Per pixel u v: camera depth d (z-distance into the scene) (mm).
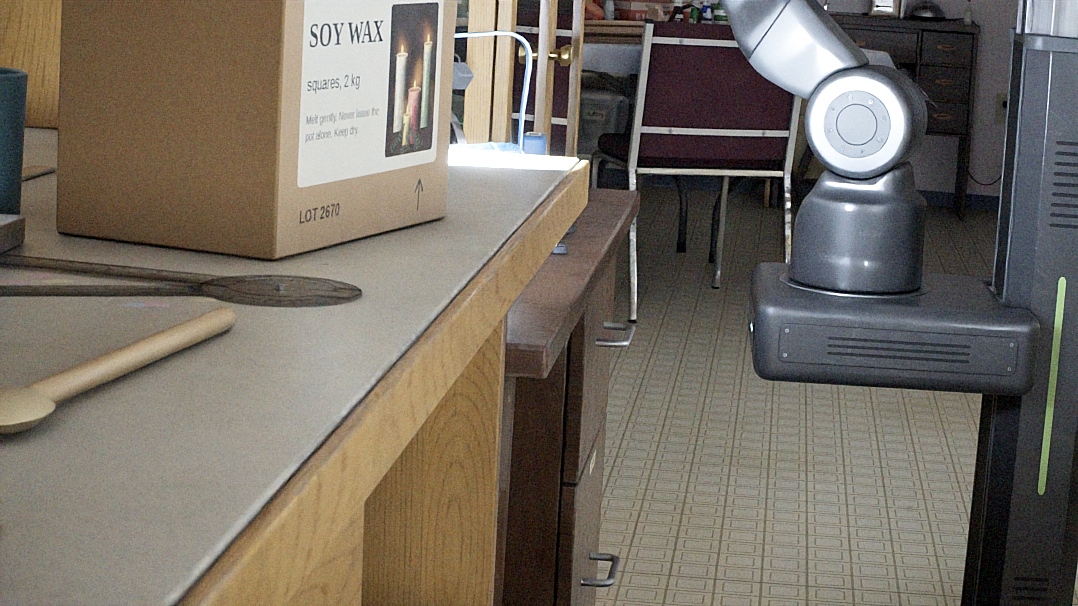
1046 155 2227
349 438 794
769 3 2283
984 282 2408
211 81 1146
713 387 5084
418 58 1269
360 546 1039
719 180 8711
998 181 8585
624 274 6599
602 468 2816
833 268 2278
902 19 8179
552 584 2470
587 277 2109
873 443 4612
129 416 796
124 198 1180
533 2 8671
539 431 2440
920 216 2293
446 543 1744
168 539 647
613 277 2761
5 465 717
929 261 7193
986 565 2329
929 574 3685
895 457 4498
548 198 1465
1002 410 2297
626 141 6001
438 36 1291
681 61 5741
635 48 5849
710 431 4648
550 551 2464
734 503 4084
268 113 1134
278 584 688
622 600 3470
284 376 878
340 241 1212
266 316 1000
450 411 1724
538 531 2461
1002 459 2302
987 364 2220
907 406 4986
